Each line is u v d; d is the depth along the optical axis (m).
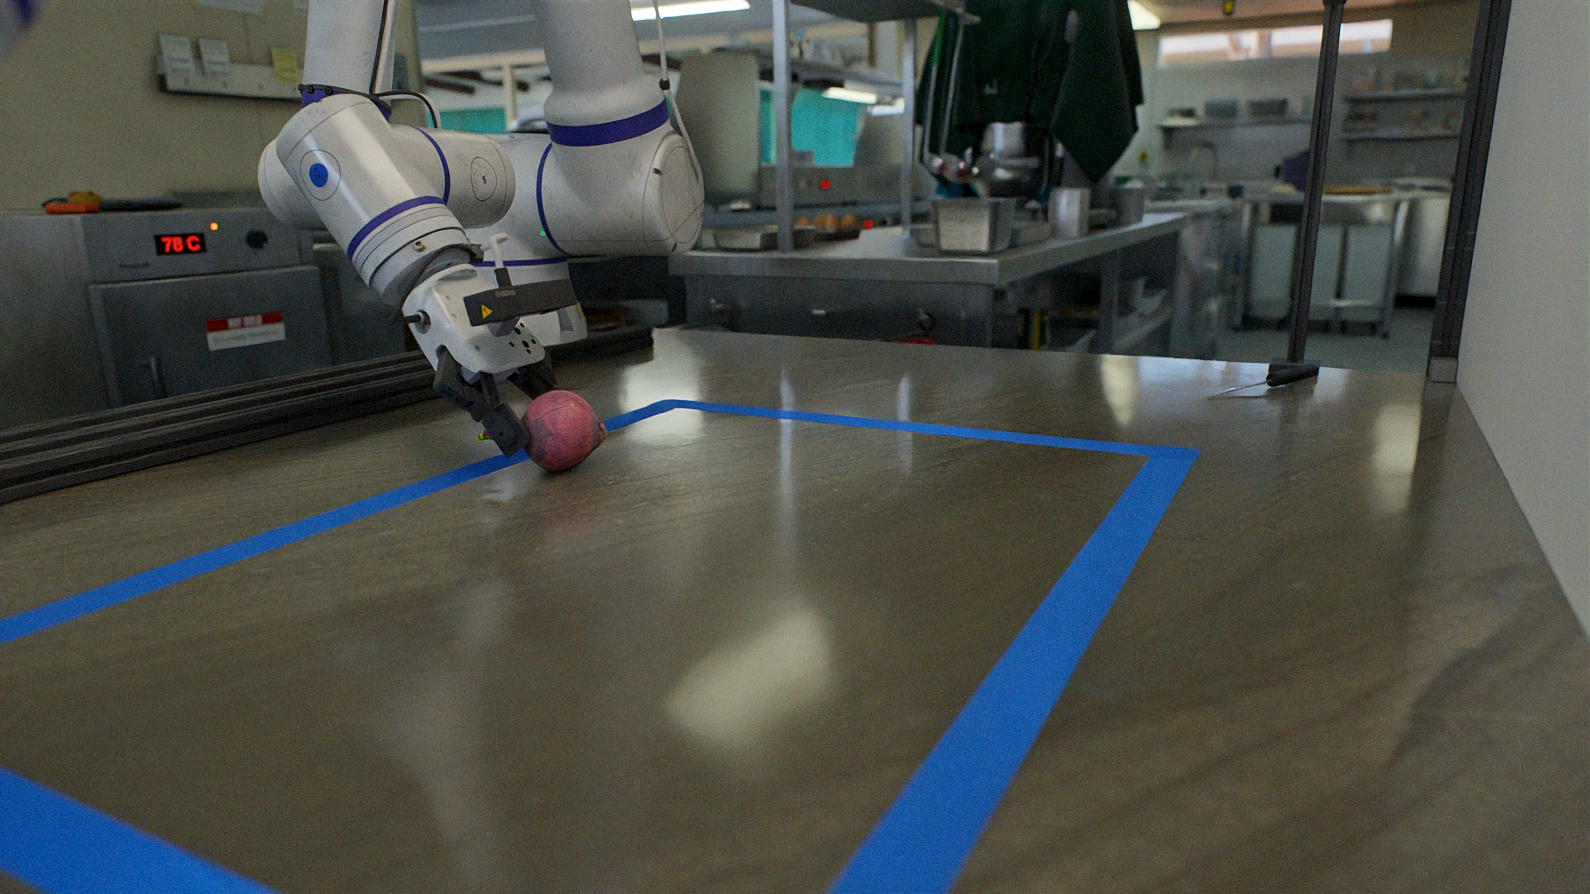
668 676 0.542
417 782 0.449
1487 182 1.198
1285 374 1.253
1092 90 2.575
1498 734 0.473
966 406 1.178
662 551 0.727
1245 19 8.709
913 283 1.895
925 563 0.696
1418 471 0.892
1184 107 9.080
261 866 0.394
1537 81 0.941
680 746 0.474
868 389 1.284
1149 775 0.445
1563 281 0.736
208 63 2.722
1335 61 1.249
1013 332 2.966
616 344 1.596
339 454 1.010
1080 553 0.709
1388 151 8.453
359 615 0.626
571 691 0.527
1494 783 0.435
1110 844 0.399
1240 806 0.422
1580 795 0.425
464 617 0.621
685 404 1.212
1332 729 0.479
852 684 0.530
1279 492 0.839
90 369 1.936
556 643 0.583
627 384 1.342
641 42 9.482
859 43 9.719
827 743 0.475
